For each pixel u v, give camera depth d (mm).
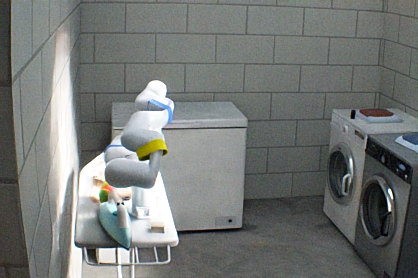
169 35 4139
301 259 3618
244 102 4390
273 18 4295
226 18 4211
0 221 1195
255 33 4288
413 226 3108
